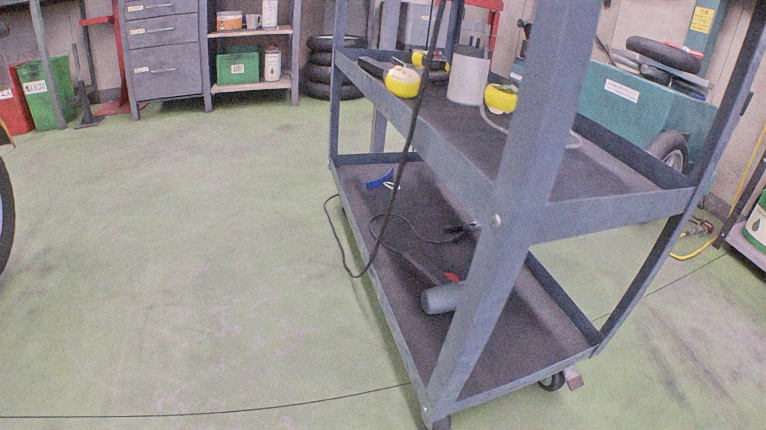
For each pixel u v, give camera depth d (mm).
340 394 582
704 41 1236
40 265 678
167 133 1512
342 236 983
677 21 1449
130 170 1172
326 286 814
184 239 881
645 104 1198
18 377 425
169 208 993
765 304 838
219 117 1736
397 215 849
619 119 1348
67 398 432
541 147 209
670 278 944
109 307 634
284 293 777
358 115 1904
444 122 493
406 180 1015
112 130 1521
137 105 1626
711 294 880
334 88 921
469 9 2509
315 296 783
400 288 650
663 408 550
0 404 372
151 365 548
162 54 1509
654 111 1160
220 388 546
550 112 196
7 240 608
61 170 1118
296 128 1657
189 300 708
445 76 692
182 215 972
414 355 525
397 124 453
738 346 683
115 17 1624
